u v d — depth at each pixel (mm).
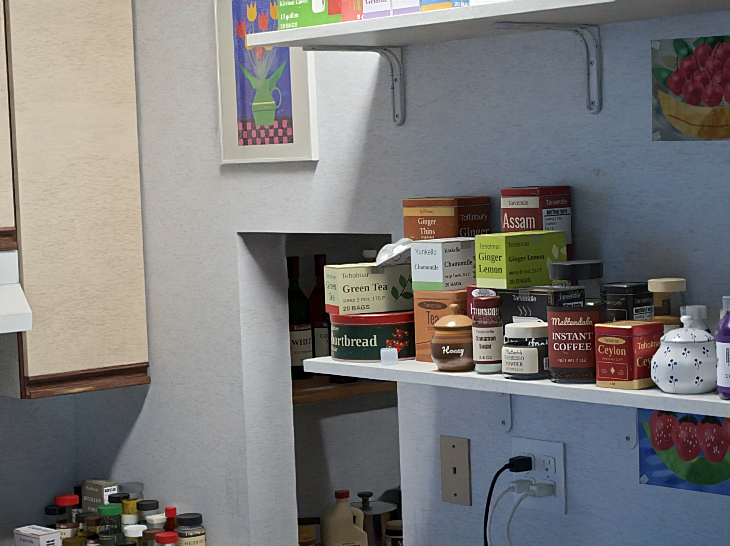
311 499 4477
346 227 3238
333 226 3267
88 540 3777
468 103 2970
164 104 3661
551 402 2871
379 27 2671
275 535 3579
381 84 3136
